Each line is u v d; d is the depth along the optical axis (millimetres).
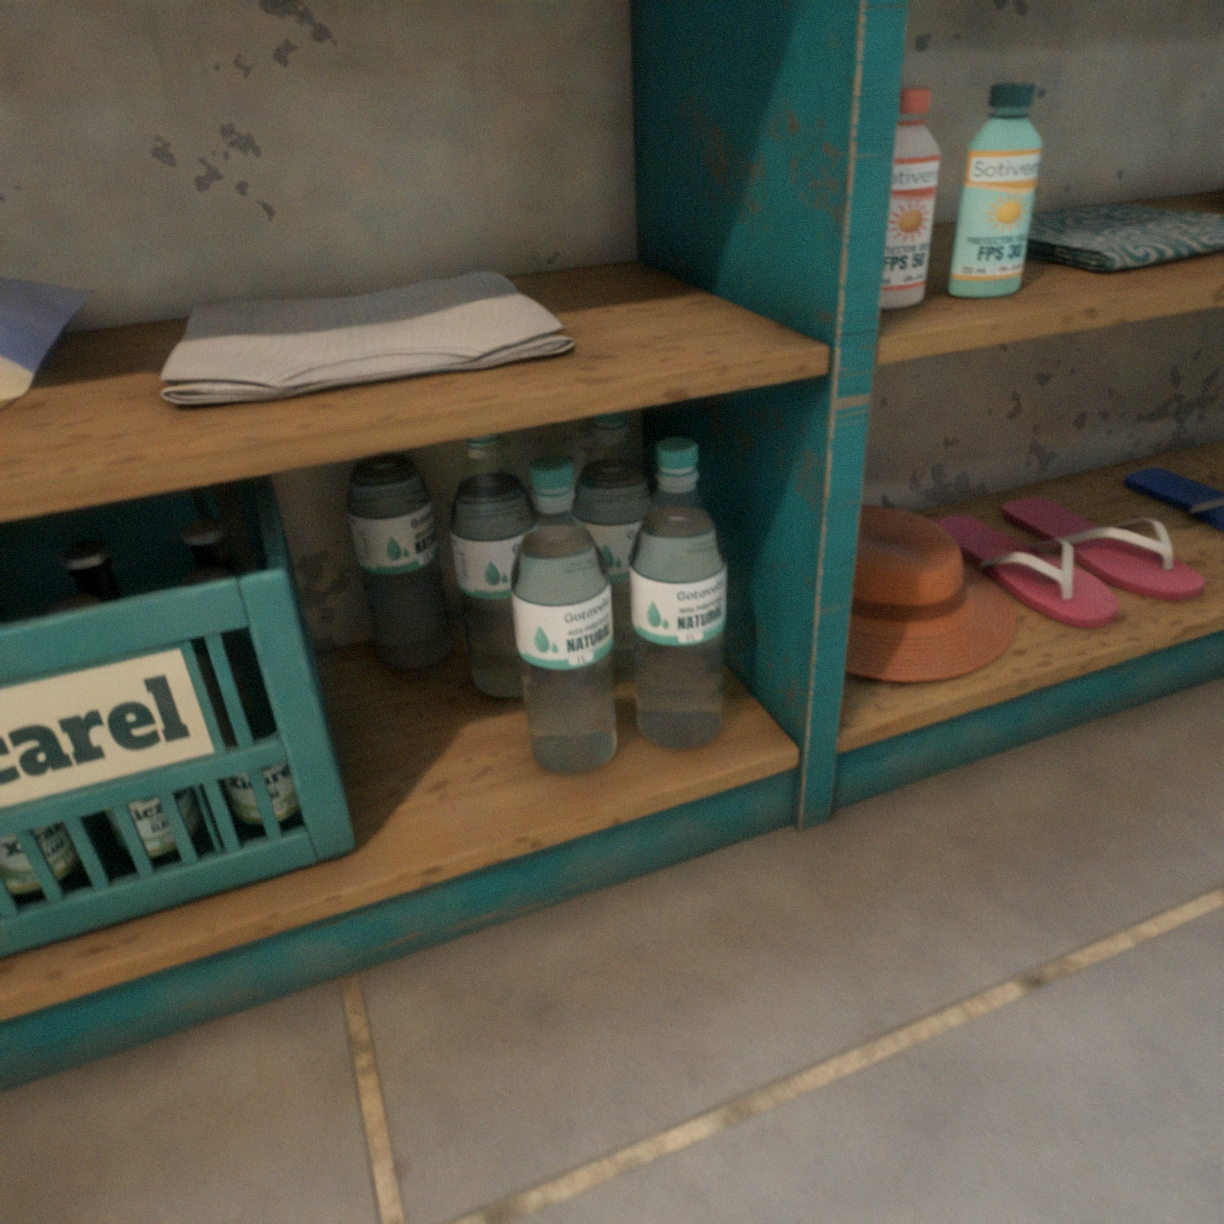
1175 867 820
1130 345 1238
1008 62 982
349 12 745
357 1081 683
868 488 1181
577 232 895
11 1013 645
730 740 841
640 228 903
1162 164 1120
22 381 516
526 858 772
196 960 693
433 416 563
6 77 683
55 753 603
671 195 825
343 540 950
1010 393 1197
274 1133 649
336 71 760
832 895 810
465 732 866
